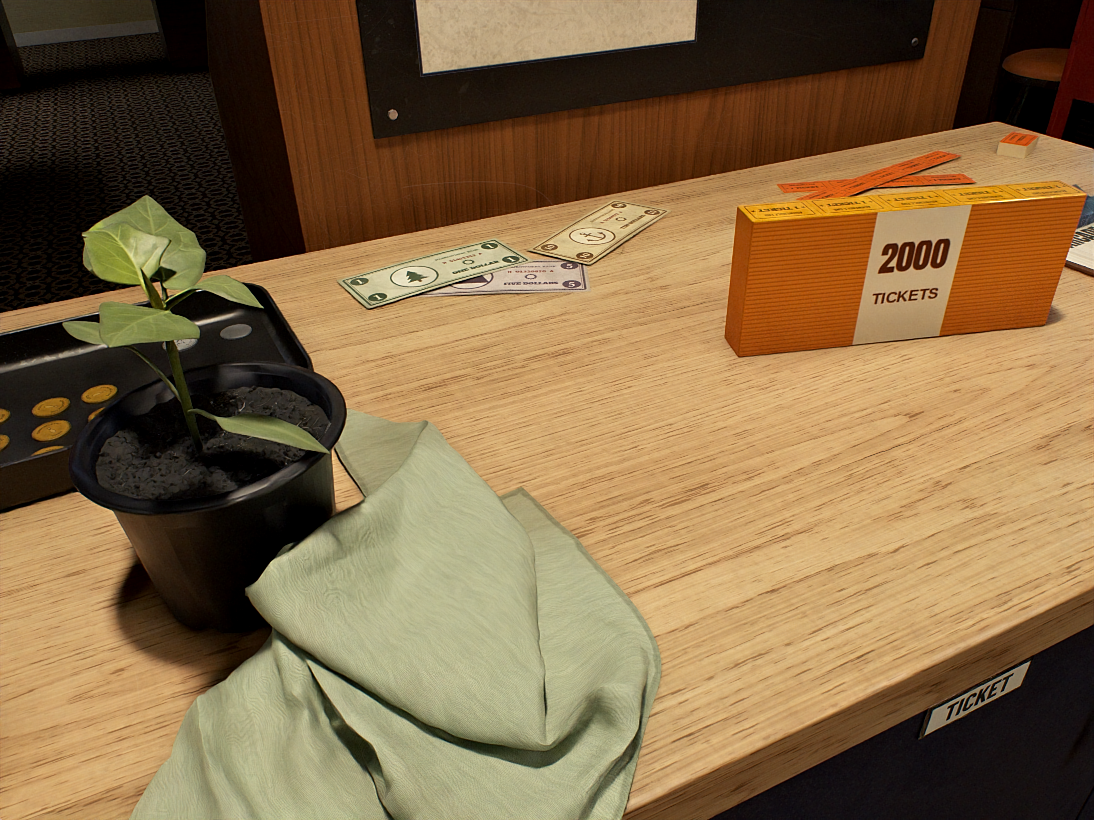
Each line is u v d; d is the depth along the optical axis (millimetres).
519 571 397
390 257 766
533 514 463
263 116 851
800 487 479
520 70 823
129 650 393
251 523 361
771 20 914
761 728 350
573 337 632
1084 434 514
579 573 423
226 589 378
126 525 366
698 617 401
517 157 869
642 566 431
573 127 879
